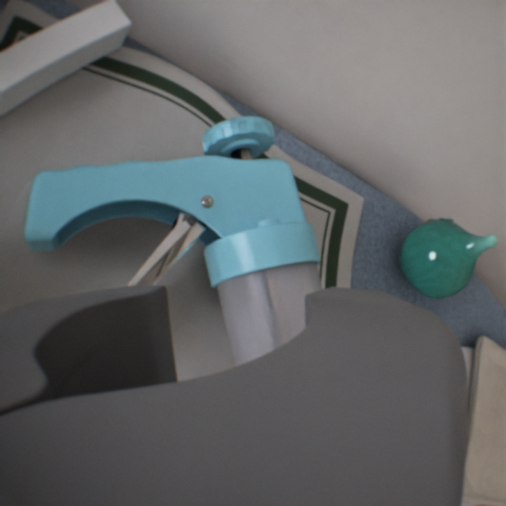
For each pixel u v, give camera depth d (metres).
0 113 0.185
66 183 0.180
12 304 0.175
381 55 0.298
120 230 0.225
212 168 0.224
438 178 0.406
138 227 0.232
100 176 0.190
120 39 0.239
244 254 0.212
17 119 0.196
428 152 0.378
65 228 0.197
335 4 0.267
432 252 0.317
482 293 0.420
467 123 0.340
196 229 0.215
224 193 0.224
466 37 0.272
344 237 0.328
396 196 0.441
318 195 0.324
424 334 0.067
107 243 0.218
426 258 0.318
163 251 0.203
